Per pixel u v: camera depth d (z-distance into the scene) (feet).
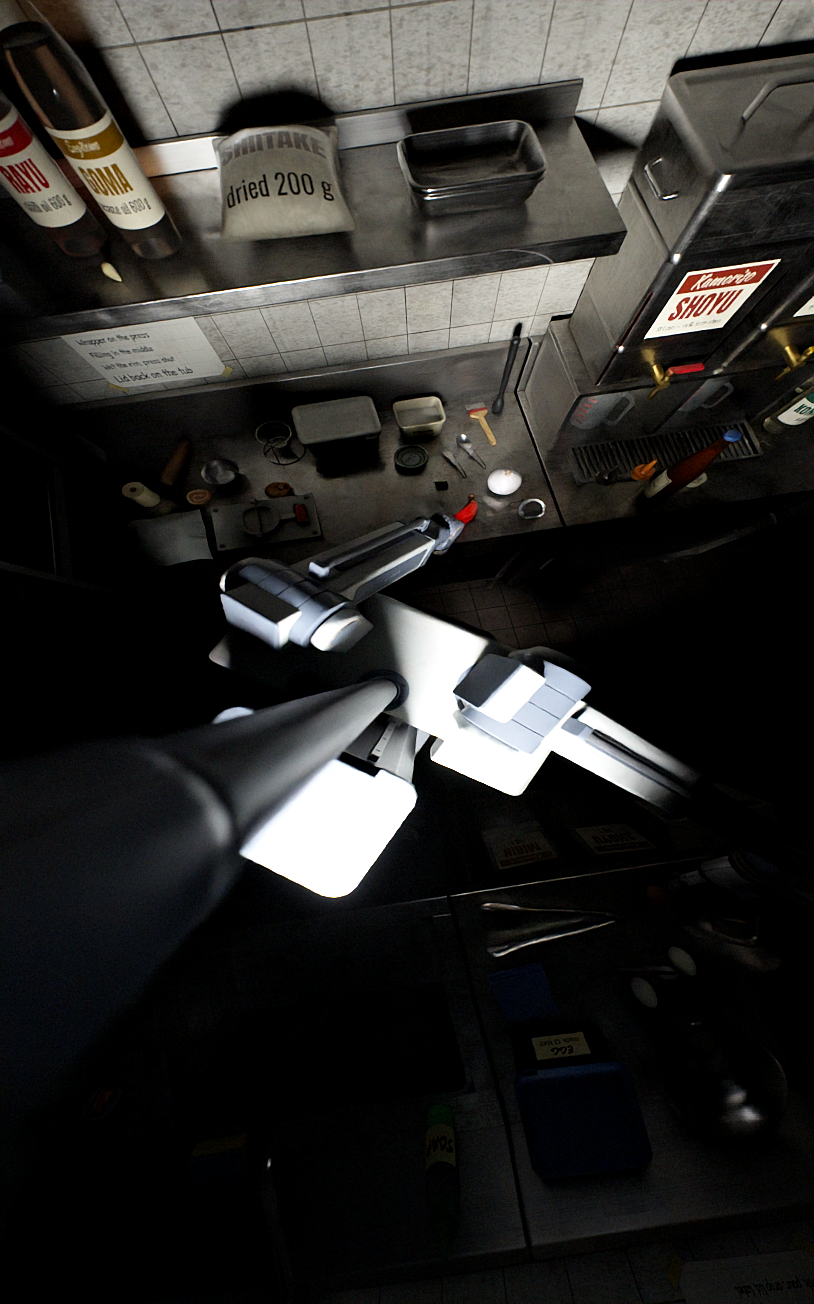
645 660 5.392
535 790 4.430
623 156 1.829
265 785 0.323
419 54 1.433
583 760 1.350
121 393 2.759
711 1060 2.254
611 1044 2.387
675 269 1.754
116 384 2.674
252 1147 2.333
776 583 5.556
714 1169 2.000
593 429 3.182
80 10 1.241
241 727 0.386
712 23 1.464
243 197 1.377
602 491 3.077
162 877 0.179
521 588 5.632
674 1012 2.410
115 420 2.916
